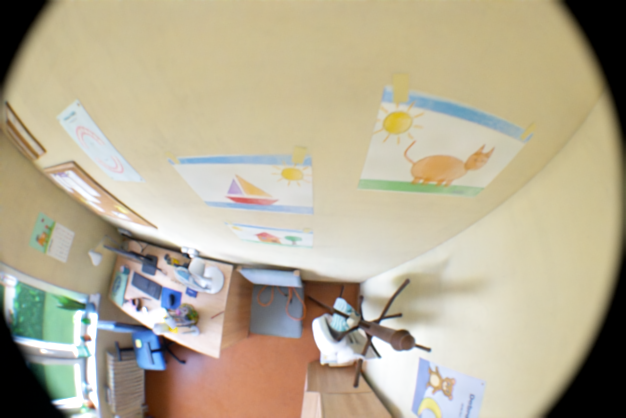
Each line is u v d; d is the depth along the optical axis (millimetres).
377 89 177
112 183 440
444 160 248
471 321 348
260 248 837
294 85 186
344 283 1888
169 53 139
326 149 270
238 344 1570
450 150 228
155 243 1483
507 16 51
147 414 777
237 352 1520
